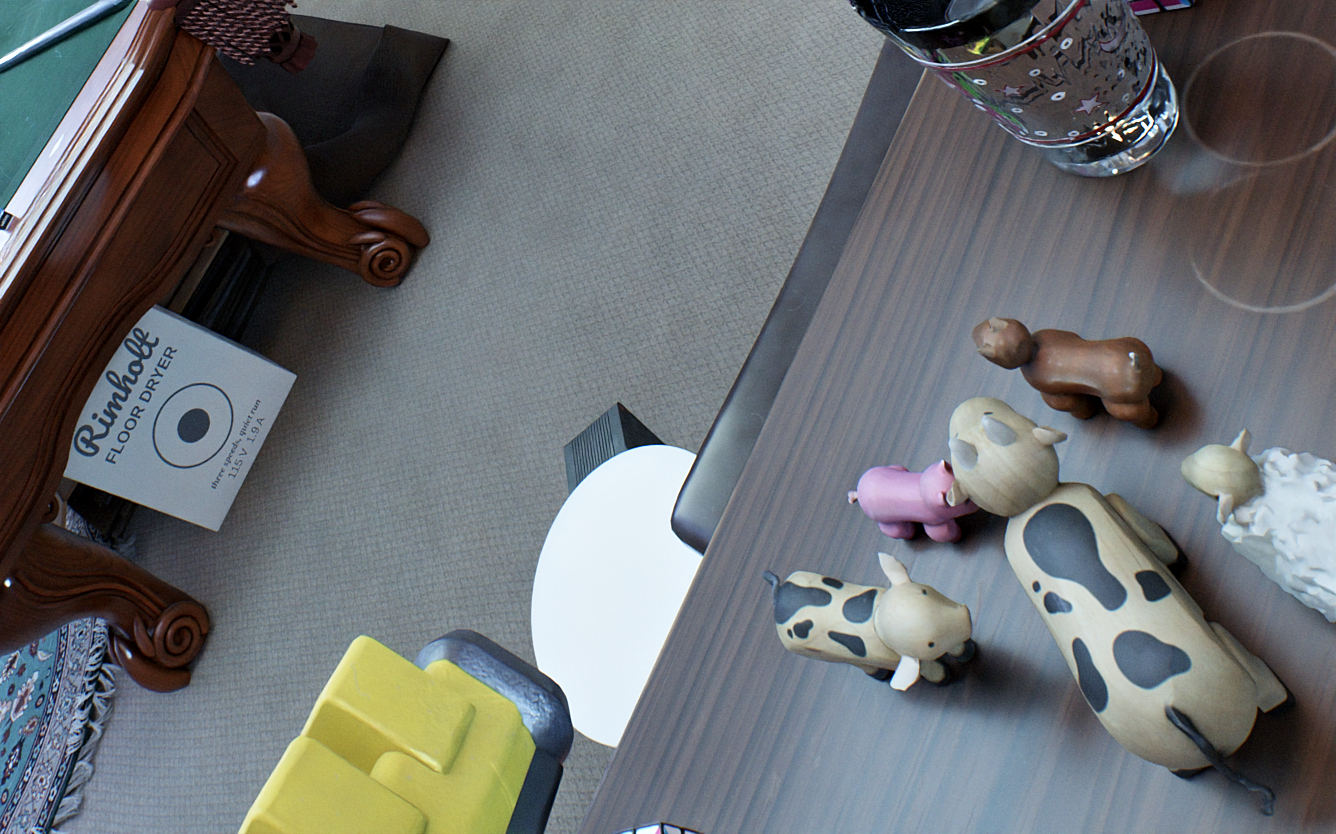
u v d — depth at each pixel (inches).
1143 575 14.86
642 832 17.49
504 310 81.95
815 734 19.02
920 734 17.98
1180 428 17.76
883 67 34.26
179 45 68.73
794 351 31.21
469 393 79.97
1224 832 15.02
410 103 100.54
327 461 86.40
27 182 66.06
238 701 79.54
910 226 22.74
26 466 73.43
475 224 89.19
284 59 75.14
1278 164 18.79
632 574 43.43
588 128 86.09
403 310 89.65
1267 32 20.02
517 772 3.60
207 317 101.32
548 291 79.95
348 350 91.71
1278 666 15.52
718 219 73.02
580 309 77.02
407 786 3.37
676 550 42.73
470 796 3.42
